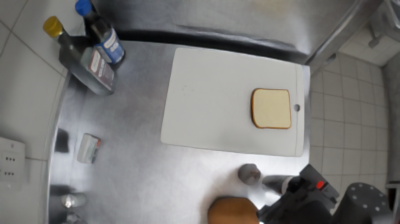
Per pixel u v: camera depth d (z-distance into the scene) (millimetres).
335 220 173
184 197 489
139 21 535
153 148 518
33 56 329
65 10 398
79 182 488
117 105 544
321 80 1552
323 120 1467
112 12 500
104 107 542
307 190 251
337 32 440
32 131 354
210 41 594
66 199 396
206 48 590
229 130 520
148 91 555
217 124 524
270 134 519
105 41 458
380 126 1458
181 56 569
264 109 522
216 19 496
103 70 464
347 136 1436
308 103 554
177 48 575
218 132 519
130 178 497
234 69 562
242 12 455
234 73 559
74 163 501
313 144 1420
